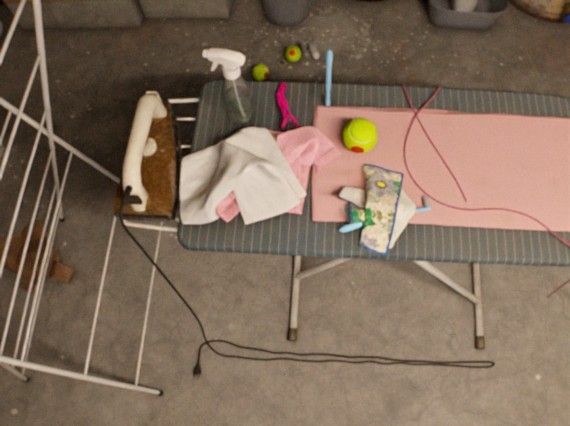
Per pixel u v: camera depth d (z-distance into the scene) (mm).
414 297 1813
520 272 1834
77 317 1820
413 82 2165
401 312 1795
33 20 2304
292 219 984
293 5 2172
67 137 2115
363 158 1024
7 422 1682
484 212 972
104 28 2341
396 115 1060
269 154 1007
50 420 1683
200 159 1030
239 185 976
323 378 1717
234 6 2361
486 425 1640
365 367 1727
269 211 977
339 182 1004
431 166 1014
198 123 1073
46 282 1874
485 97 1078
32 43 2326
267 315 1805
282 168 999
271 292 1837
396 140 1038
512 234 958
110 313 1823
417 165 1016
